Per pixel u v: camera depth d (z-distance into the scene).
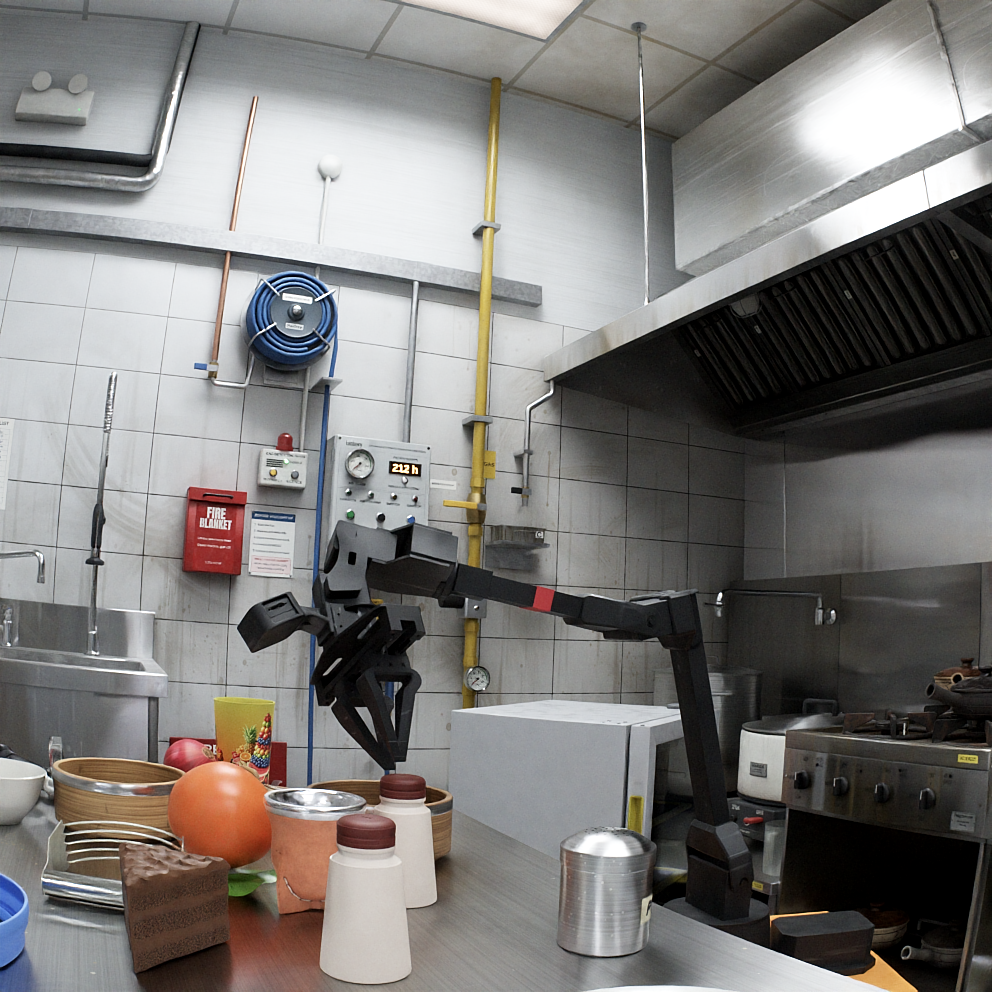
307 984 0.510
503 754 1.874
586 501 3.543
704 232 3.269
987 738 1.707
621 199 3.784
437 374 3.340
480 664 3.288
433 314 3.359
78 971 0.457
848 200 2.693
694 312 2.625
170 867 0.529
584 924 0.600
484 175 3.516
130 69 2.937
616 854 0.603
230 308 3.040
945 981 1.690
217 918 0.560
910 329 2.829
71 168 2.823
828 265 2.909
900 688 2.814
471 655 3.176
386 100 3.371
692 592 0.922
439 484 3.297
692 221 3.344
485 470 3.378
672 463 3.733
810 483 3.498
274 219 3.136
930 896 2.339
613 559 3.566
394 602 3.180
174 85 2.940
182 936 0.523
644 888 0.609
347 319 3.217
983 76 2.027
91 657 2.555
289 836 0.655
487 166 3.436
